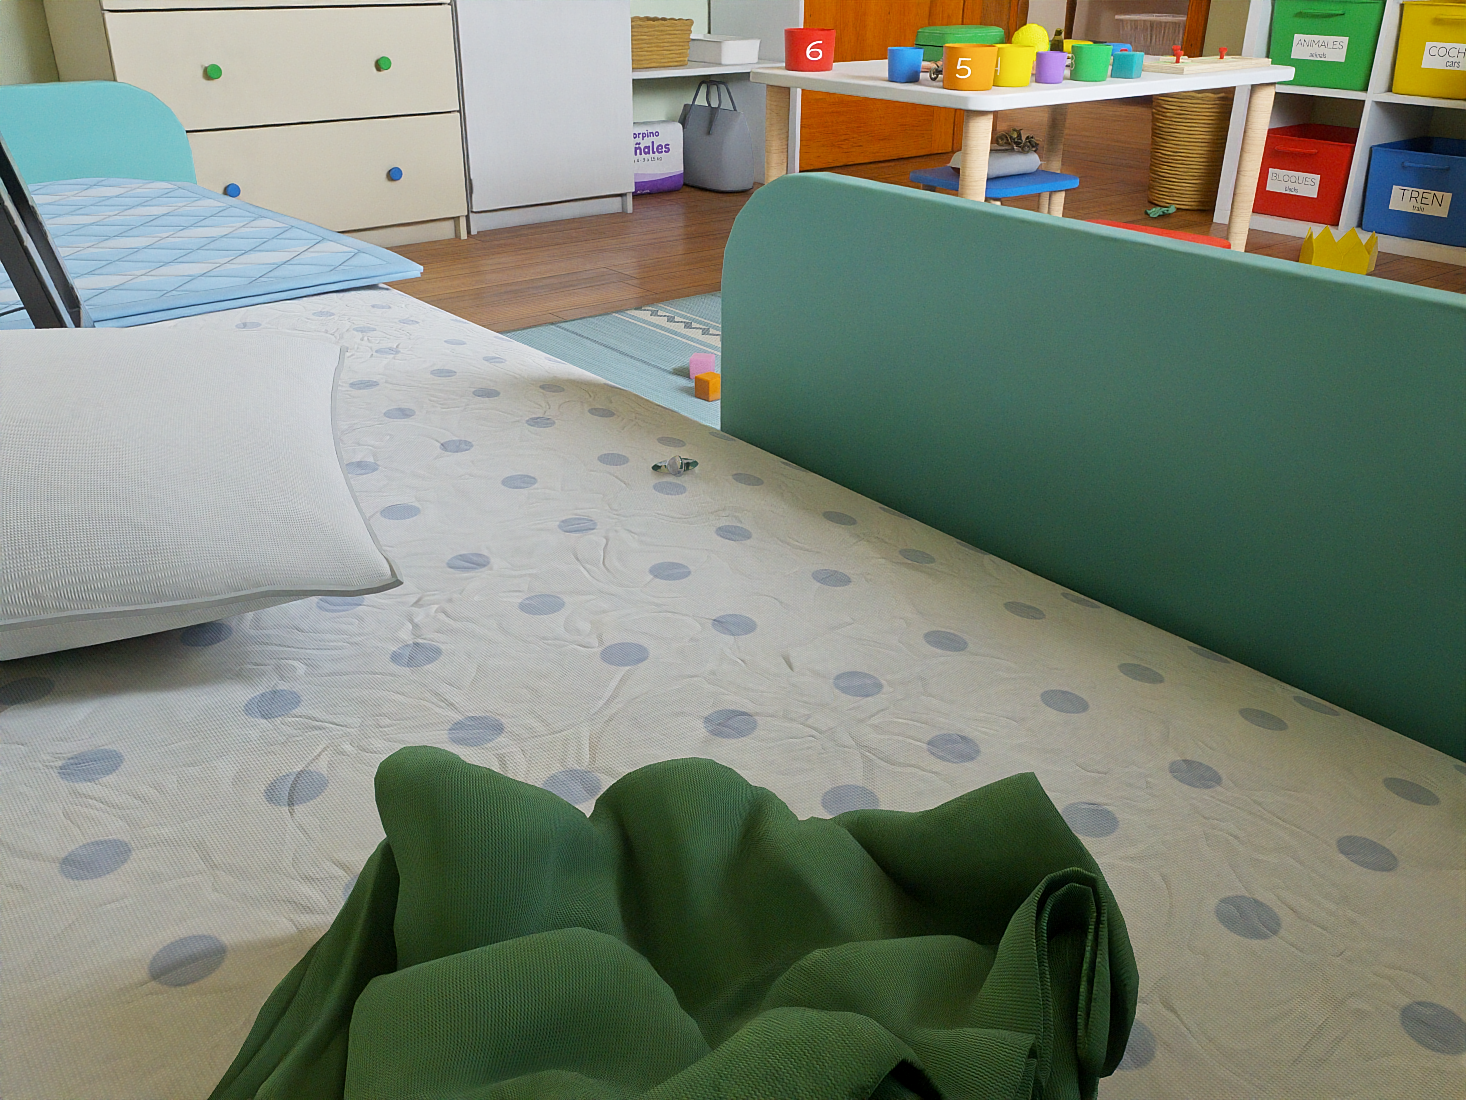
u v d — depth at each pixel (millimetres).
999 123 5743
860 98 4500
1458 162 3174
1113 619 571
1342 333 514
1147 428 599
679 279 3013
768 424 825
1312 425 535
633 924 343
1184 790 439
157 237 1198
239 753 457
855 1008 280
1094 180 4349
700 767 353
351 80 3053
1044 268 621
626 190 3702
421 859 315
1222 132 3736
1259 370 547
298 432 560
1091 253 597
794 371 790
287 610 556
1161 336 580
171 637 532
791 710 484
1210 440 574
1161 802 433
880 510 679
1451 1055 338
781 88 2223
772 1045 250
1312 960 368
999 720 479
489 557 607
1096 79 2057
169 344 641
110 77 2765
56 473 479
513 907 312
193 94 2844
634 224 3602
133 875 397
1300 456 543
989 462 683
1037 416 649
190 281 1040
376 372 857
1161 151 3844
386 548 617
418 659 517
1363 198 3427
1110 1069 297
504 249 3294
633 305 2793
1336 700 560
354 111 3083
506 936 310
